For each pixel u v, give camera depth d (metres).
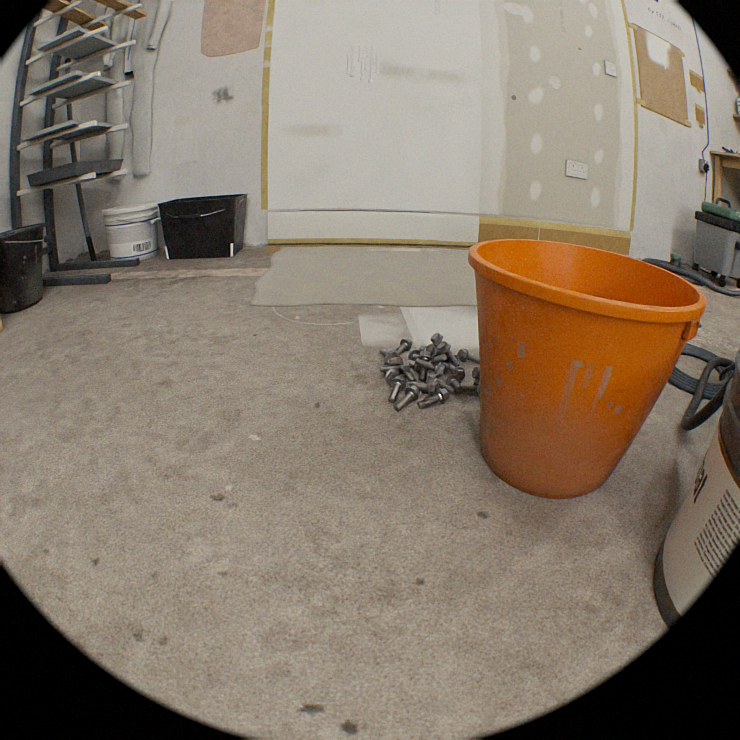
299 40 1.536
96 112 1.549
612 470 0.412
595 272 0.541
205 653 0.224
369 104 1.670
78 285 1.258
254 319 0.978
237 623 0.265
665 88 1.612
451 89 1.656
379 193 1.818
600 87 1.639
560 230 1.897
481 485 0.459
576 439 0.367
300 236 1.849
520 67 1.614
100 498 0.381
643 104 1.661
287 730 0.159
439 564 0.346
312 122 1.686
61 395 0.581
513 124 1.722
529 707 0.165
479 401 0.648
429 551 0.364
